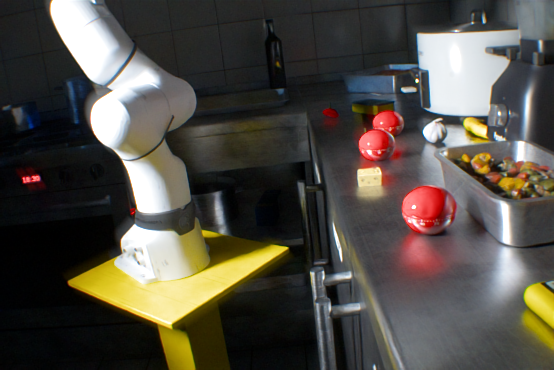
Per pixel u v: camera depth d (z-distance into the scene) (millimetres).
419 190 651
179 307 936
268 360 1905
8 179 1700
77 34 949
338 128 1318
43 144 1713
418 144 1082
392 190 831
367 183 864
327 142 1189
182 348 1116
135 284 1043
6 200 1718
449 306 493
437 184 832
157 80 997
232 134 1657
